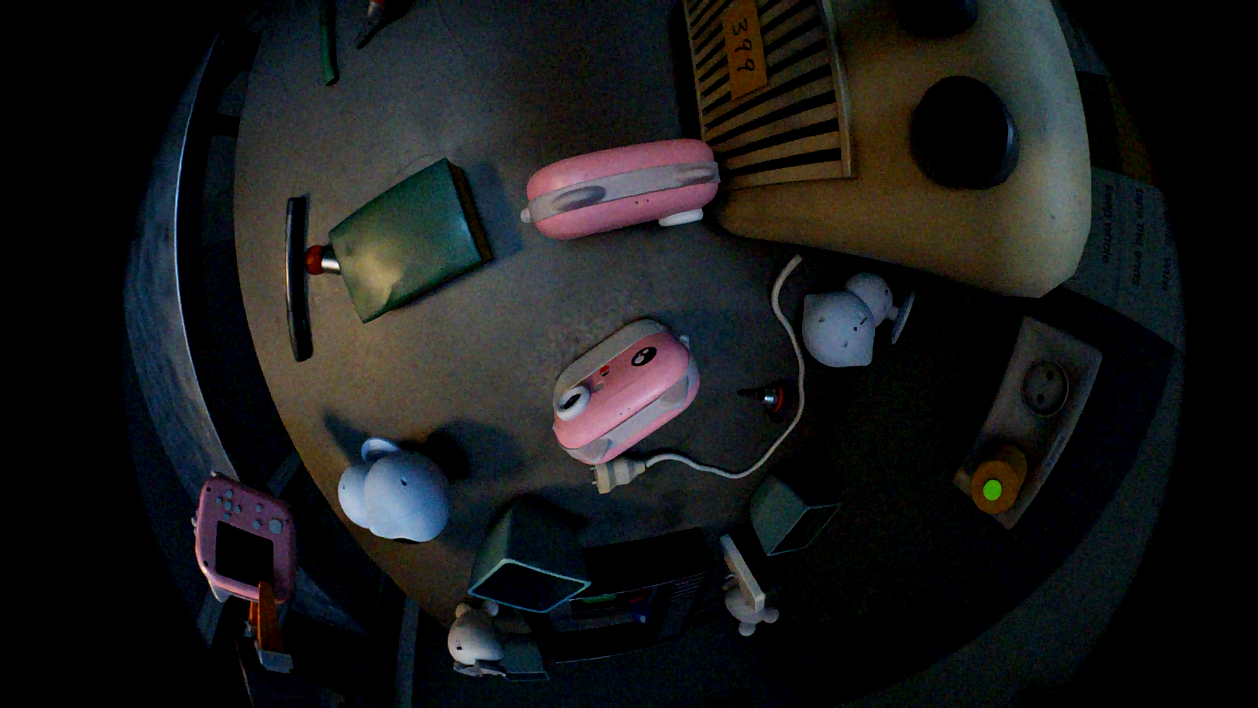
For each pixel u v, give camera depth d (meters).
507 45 0.132
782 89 0.093
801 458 0.389
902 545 0.246
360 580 1.226
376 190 0.142
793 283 0.272
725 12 0.093
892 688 0.170
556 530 0.254
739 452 0.338
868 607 0.269
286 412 0.159
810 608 0.383
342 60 0.082
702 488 0.344
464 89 0.137
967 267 0.058
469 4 0.104
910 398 0.260
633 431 0.160
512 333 0.214
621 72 0.163
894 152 0.062
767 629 0.497
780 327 0.286
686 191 0.124
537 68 0.146
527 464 0.261
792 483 0.333
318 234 0.133
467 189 0.167
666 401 0.155
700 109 0.150
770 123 0.104
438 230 0.145
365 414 0.194
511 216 0.184
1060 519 0.071
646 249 0.221
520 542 0.207
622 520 0.327
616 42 0.152
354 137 0.118
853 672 0.248
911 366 0.259
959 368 0.202
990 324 0.167
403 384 0.199
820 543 0.386
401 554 0.259
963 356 0.197
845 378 0.356
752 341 0.282
